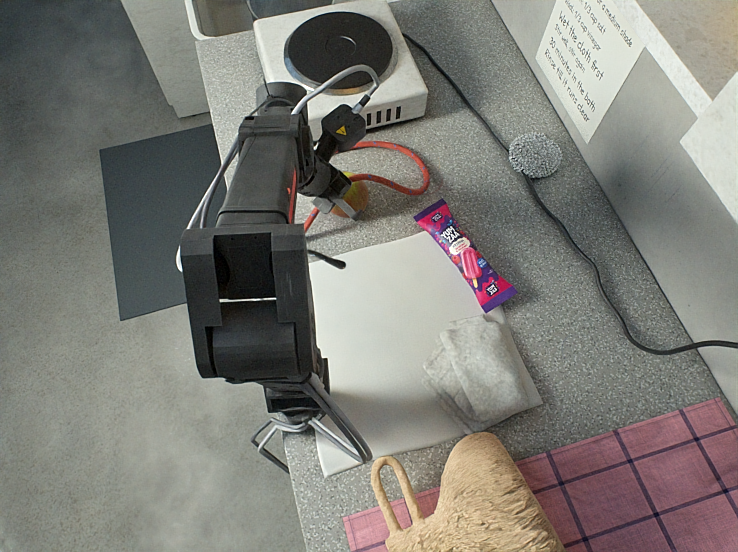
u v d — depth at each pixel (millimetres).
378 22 971
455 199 900
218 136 959
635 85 772
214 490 1543
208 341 412
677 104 706
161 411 1642
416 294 823
